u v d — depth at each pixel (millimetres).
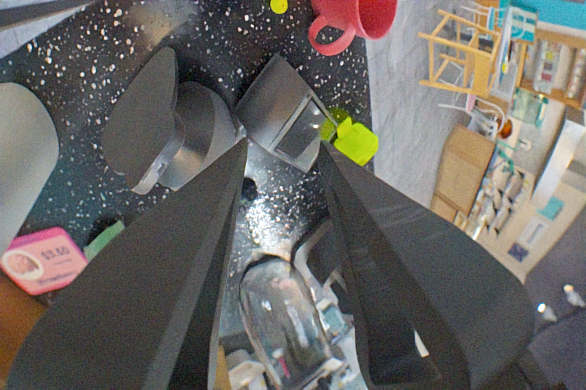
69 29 159
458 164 2729
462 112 3282
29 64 133
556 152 2004
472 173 2480
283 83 248
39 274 126
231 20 256
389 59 1679
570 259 1504
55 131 152
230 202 57
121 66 196
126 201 206
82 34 168
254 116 239
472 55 1598
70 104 164
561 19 2115
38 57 139
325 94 347
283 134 251
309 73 324
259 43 278
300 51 311
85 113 175
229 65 262
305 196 364
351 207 54
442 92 2464
